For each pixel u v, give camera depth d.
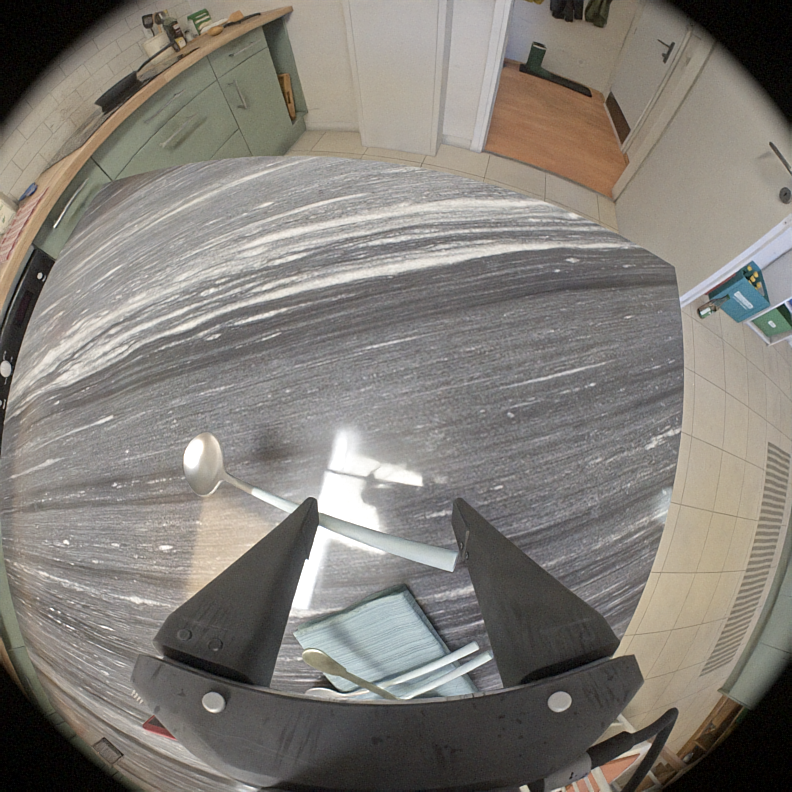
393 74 0.895
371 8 0.543
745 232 0.404
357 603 0.272
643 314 0.328
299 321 0.334
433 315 0.331
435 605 0.272
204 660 0.051
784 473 0.913
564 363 0.317
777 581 0.676
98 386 0.330
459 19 0.604
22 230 0.293
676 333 0.322
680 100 0.487
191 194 0.394
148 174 0.427
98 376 0.333
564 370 0.316
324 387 0.319
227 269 0.354
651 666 0.789
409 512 0.292
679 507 0.973
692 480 0.992
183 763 0.178
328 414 0.313
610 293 0.334
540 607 0.075
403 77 0.904
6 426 0.326
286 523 0.125
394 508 0.294
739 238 0.437
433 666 0.228
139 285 0.360
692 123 0.481
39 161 0.358
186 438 0.312
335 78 1.053
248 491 0.174
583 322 0.326
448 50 0.770
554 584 0.085
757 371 1.076
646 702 0.715
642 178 0.963
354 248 0.352
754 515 0.900
